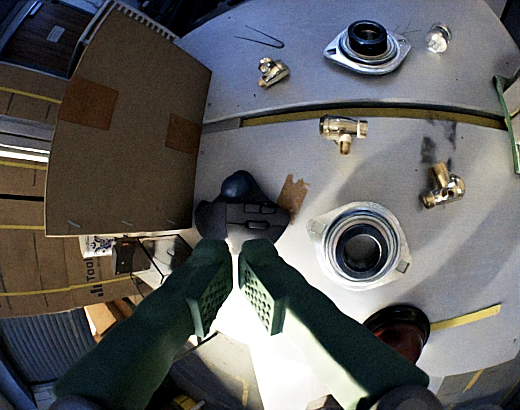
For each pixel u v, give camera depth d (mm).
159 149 213
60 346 774
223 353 1146
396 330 107
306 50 196
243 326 215
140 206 195
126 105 164
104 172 154
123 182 174
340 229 155
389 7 131
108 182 159
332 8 175
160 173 218
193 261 80
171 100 218
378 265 120
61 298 403
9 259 229
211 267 76
